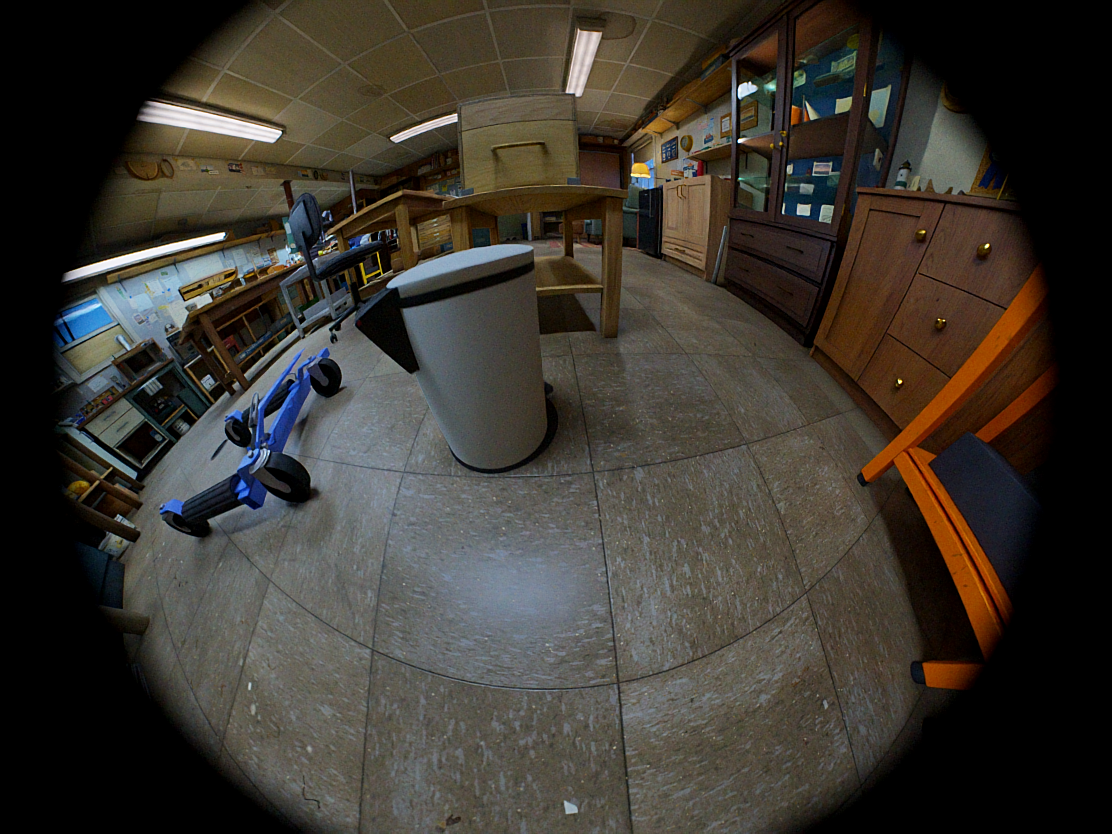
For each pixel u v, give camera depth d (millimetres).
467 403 245
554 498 303
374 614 142
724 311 865
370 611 143
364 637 110
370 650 100
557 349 580
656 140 1523
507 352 231
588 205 523
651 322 702
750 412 392
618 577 214
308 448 344
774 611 113
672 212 1459
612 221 410
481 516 282
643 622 162
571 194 365
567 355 558
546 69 603
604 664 126
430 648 128
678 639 134
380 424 410
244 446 298
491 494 308
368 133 826
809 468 257
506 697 93
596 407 428
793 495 232
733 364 528
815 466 255
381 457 347
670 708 65
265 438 232
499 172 329
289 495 220
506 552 245
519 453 328
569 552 245
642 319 717
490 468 329
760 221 650
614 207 385
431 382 230
